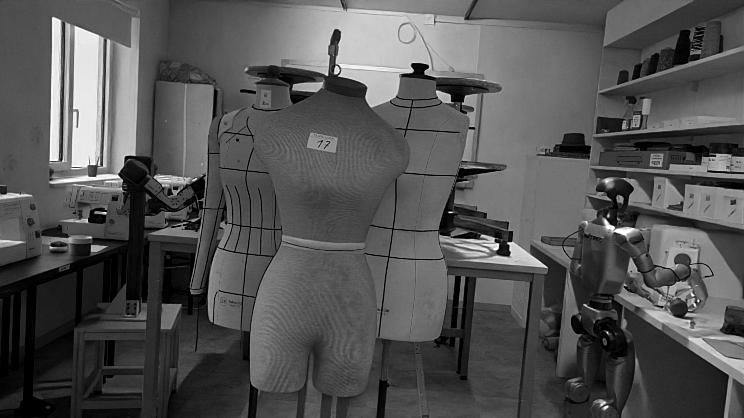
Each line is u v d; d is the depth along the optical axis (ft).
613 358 8.248
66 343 12.724
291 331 4.627
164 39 17.455
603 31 17.313
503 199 17.878
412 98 6.041
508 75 17.543
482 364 13.366
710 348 7.306
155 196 8.997
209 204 6.503
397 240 6.018
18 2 10.877
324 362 4.742
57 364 11.576
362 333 4.760
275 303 4.640
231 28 17.692
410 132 5.943
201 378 11.379
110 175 15.580
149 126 16.862
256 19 17.648
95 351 10.277
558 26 17.379
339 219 4.623
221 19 17.676
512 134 17.695
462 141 6.005
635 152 13.349
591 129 17.619
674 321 8.492
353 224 4.679
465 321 12.251
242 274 6.138
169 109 16.944
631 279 9.092
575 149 16.378
